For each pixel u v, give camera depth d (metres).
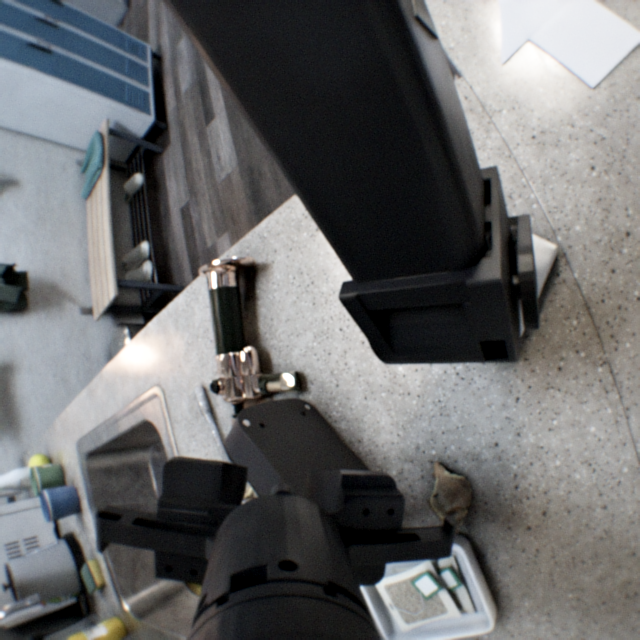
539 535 0.229
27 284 1.427
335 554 0.107
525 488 0.239
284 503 0.131
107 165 1.774
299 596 0.077
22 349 1.382
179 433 0.469
